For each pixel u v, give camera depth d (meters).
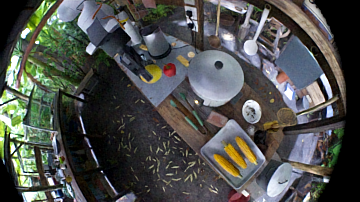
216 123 0.420
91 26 0.132
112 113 1.646
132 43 0.819
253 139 0.411
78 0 0.075
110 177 1.333
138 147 1.372
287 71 0.171
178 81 0.604
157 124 1.398
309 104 0.591
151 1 0.402
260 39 1.327
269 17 1.066
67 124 1.373
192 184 1.059
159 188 1.132
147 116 1.466
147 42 0.557
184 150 1.220
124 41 0.194
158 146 1.312
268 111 0.419
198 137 0.496
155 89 0.627
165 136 1.327
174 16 2.052
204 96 0.388
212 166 0.435
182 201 1.000
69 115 1.343
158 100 0.602
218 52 0.399
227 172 0.400
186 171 1.133
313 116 0.567
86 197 0.500
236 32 1.501
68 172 0.598
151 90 0.633
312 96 0.481
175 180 1.126
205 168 1.088
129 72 0.727
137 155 1.343
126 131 1.487
